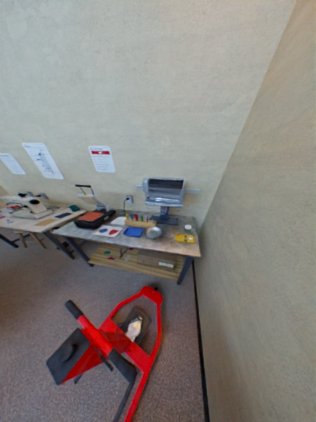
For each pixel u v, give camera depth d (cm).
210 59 53.6
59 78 68.2
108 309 93.2
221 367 48.7
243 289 43.5
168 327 84.0
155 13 48.6
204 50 52.3
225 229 66.9
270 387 28.2
